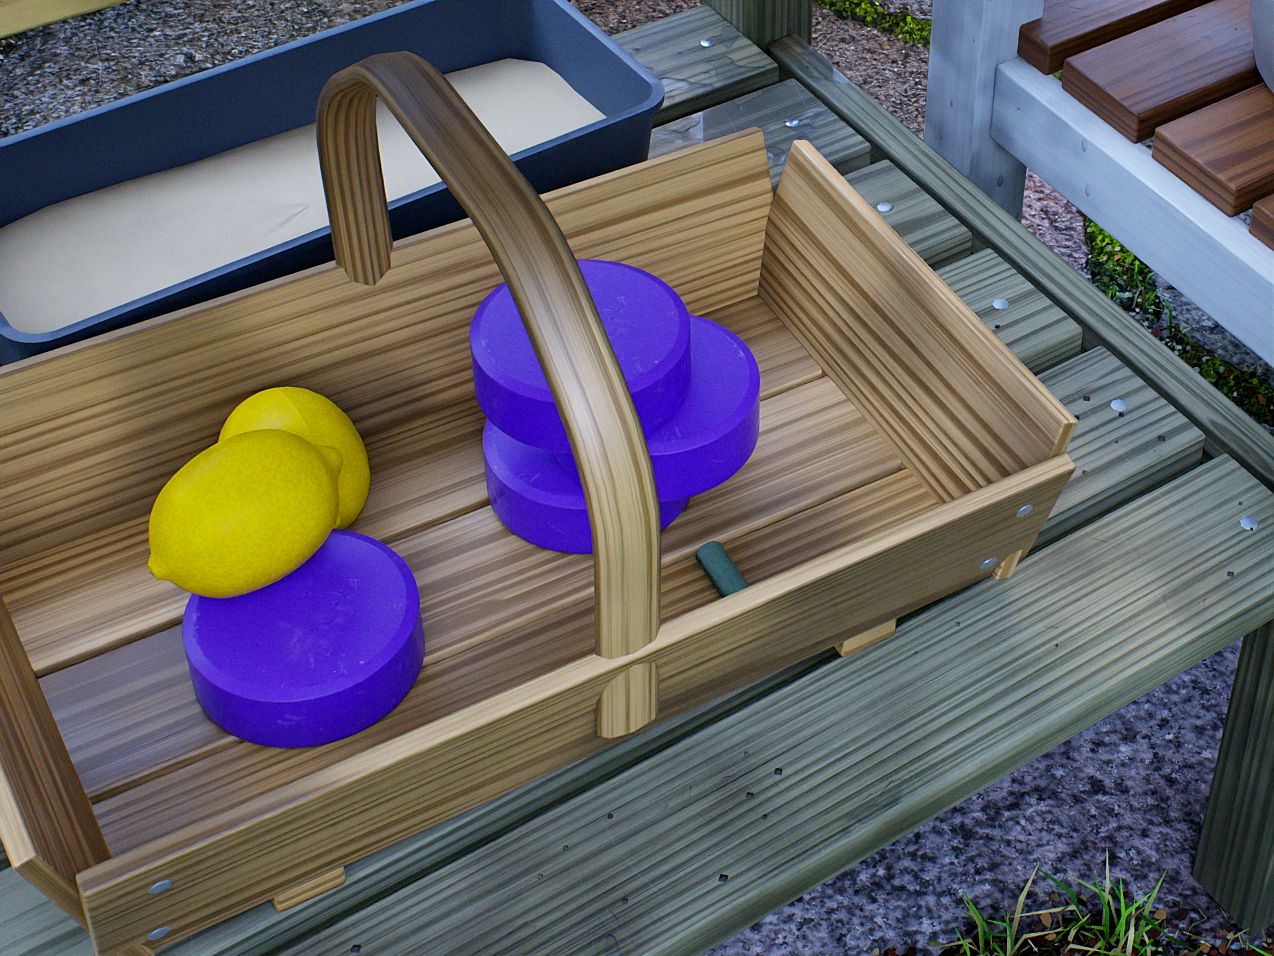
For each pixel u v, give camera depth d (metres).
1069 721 0.845
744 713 0.830
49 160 0.973
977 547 0.832
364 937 0.747
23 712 0.750
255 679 0.767
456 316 0.911
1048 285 1.052
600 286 0.851
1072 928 1.059
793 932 1.072
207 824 0.672
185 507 0.766
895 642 0.861
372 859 0.771
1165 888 1.104
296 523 0.776
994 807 1.136
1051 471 0.814
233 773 0.771
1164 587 0.892
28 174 0.970
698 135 1.110
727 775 0.807
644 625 0.730
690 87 1.142
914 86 1.633
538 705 0.723
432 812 0.753
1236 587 0.894
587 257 0.936
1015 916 1.058
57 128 0.969
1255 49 1.192
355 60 1.051
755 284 0.985
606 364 0.689
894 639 0.862
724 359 0.866
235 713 0.771
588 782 0.819
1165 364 1.012
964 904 1.090
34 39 1.615
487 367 0.814
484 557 0.856
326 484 0.789
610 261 0.866
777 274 0.974
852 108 1.154
